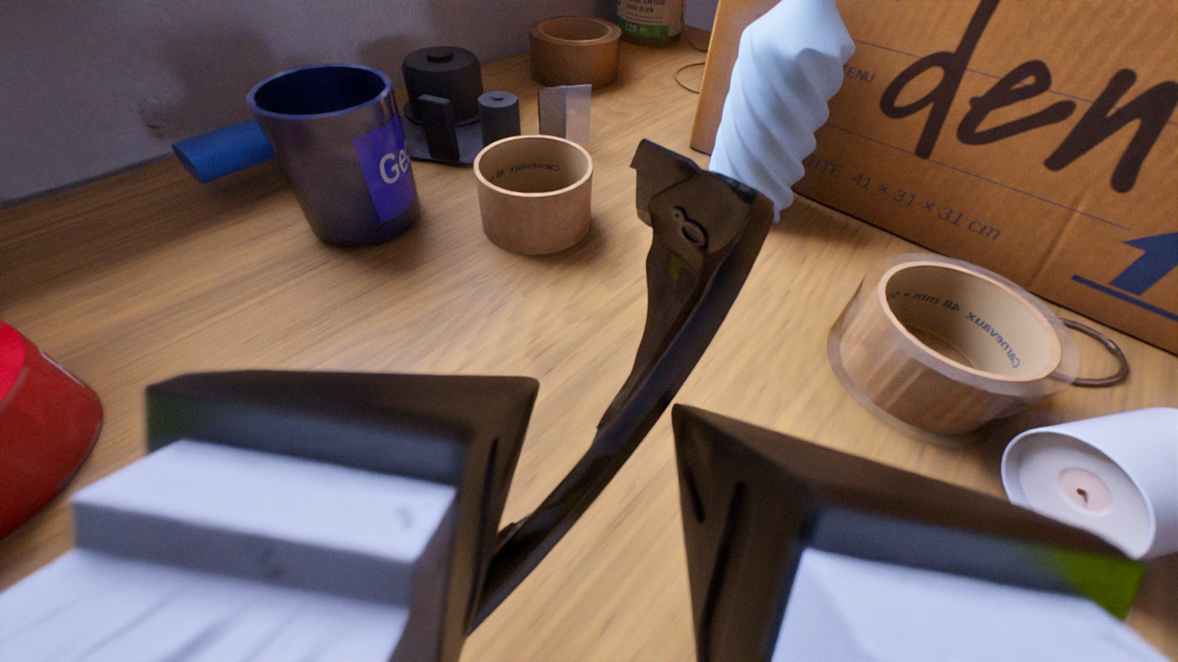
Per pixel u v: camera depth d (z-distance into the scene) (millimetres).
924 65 298
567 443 237
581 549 203
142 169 392
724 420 78
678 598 192
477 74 447
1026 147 286
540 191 388
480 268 323
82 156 376
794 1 279
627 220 367
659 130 472
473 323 289
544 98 396
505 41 600
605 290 313
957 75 290
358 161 288
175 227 342
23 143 350
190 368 259
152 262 316
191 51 390
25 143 350
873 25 305
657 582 195
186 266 314
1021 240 311
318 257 325
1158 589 200
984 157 302
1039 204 295
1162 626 191
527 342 280
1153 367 284
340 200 301
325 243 335
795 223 372
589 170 323
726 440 60
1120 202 270
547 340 282
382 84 308
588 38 567
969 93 291
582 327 290
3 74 326
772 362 276
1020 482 225
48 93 346
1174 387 274
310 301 297
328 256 326
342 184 293
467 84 439
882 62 312
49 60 338
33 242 325
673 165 147
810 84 286
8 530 198
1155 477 177
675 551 204
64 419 214
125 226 341
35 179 364
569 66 509
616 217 369
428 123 387
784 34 280
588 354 276
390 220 327
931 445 243
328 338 277
